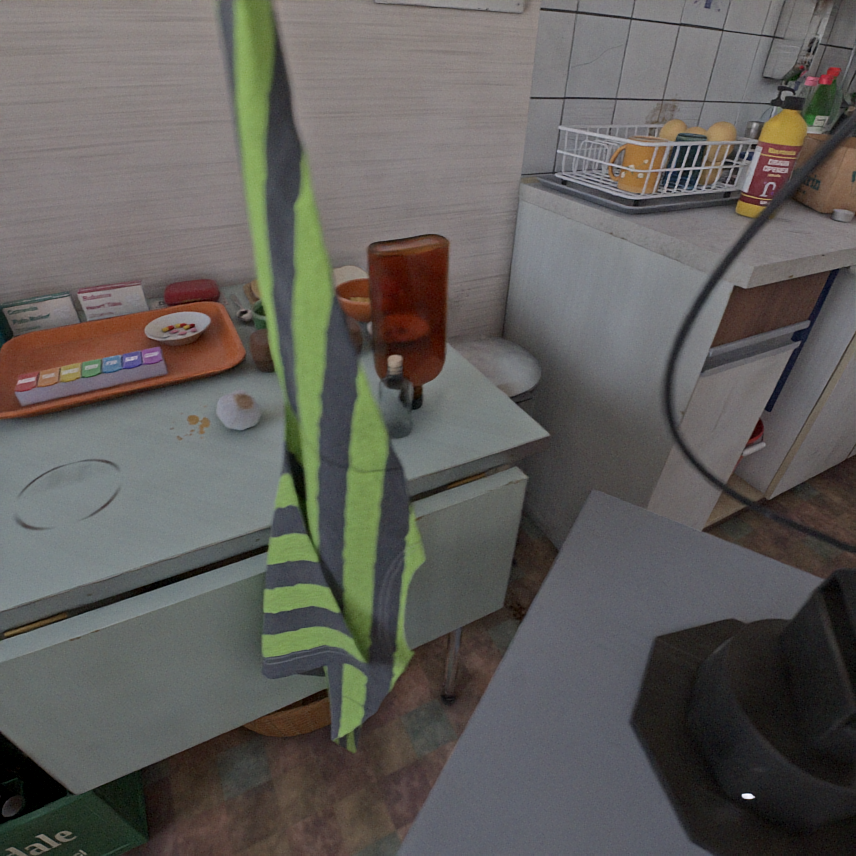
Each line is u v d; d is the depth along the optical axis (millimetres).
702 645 449
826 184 1010
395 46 889
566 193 1079
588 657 449
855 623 301
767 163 908
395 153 995
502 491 592
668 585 512
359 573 396
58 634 423
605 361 1061
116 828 775
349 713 497
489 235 1199
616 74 1115
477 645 1177
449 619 705
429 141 1012
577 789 364
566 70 1058
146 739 545
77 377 652
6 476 539
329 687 506
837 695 294
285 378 343
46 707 451
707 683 381
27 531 478
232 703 581
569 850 334
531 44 994
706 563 535
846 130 157
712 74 1232
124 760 548
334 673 482
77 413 636
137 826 817
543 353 1246
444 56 935
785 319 902
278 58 227
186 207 880
